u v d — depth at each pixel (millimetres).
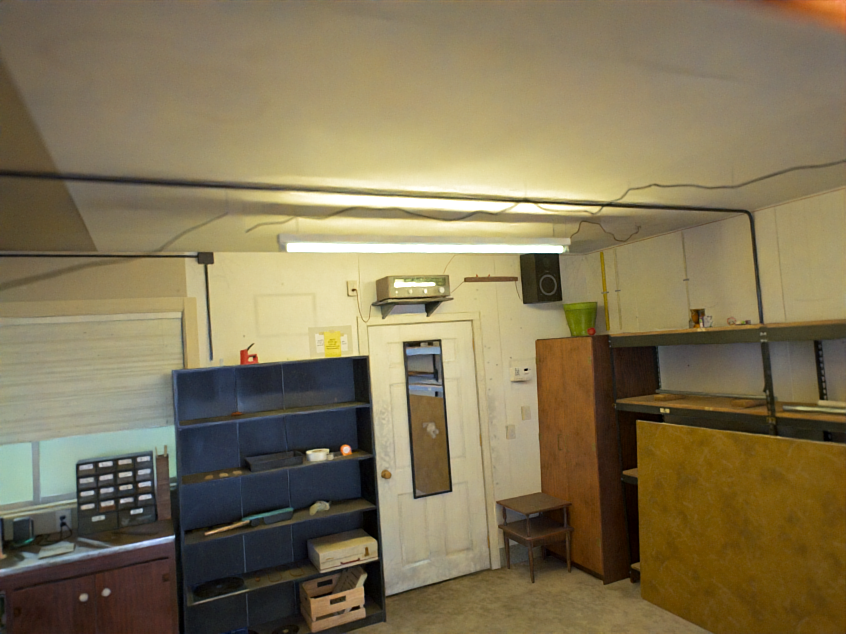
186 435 3805
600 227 4091
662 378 4605
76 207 2677
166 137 1903
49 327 3567
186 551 3761
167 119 1764
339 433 4238
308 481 4120
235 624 3857
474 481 4716
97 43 1332
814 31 1524
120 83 1524
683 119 2082
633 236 4594
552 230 4068
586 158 2452
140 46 1355
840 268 3403
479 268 4872
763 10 1400
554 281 4877
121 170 2193
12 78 1467
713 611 3539
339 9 1259
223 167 2234
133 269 3764
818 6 635
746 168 2814
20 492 3503
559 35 1435
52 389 3553
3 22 1236
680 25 1435
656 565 3937
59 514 3479
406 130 1983
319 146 2078
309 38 1366
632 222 3992
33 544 3283
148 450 3830
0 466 3471
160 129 1835
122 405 3702
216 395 3898
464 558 4631
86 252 3660
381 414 4415
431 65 1537
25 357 3509
